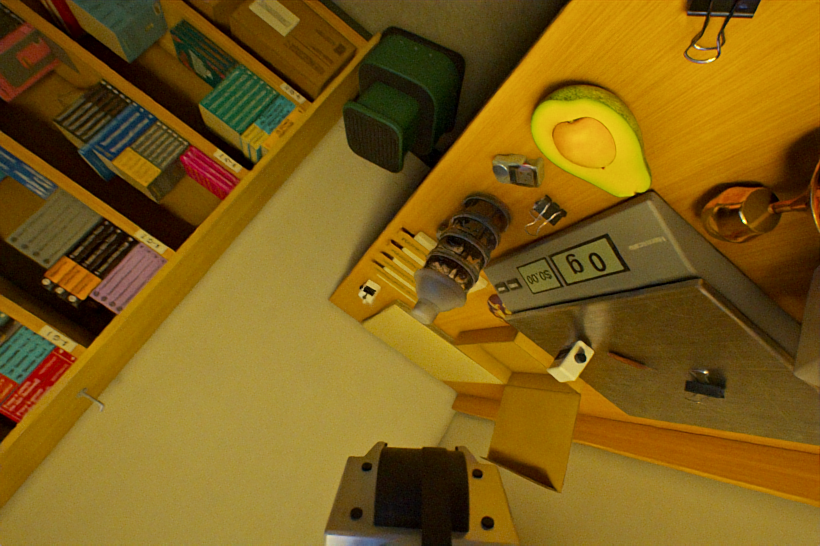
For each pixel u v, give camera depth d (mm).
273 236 1549
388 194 1729
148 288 1099
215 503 1332
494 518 184
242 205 1314
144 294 1093
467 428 1474
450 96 1420
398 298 1028
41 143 1349
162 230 1412
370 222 1680
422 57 1354
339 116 1675
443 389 1642
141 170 1169
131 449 1290
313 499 1423
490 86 1402
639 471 795
